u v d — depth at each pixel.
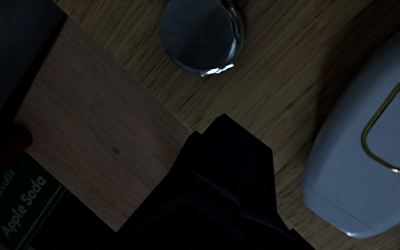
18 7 0.832
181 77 0.346
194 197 0.057
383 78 0.268
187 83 0.346
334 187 0.296
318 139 0.296
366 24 0.299
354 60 0.307
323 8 0.303
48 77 0.734
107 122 0.728
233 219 0.061
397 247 0.338
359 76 0.280
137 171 0.739
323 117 0.325
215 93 0.342
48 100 0.747
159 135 0.708
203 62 0.324
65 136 0.759
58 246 1.462
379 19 0.296
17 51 0.966
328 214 0.303
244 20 0.320
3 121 1.171
